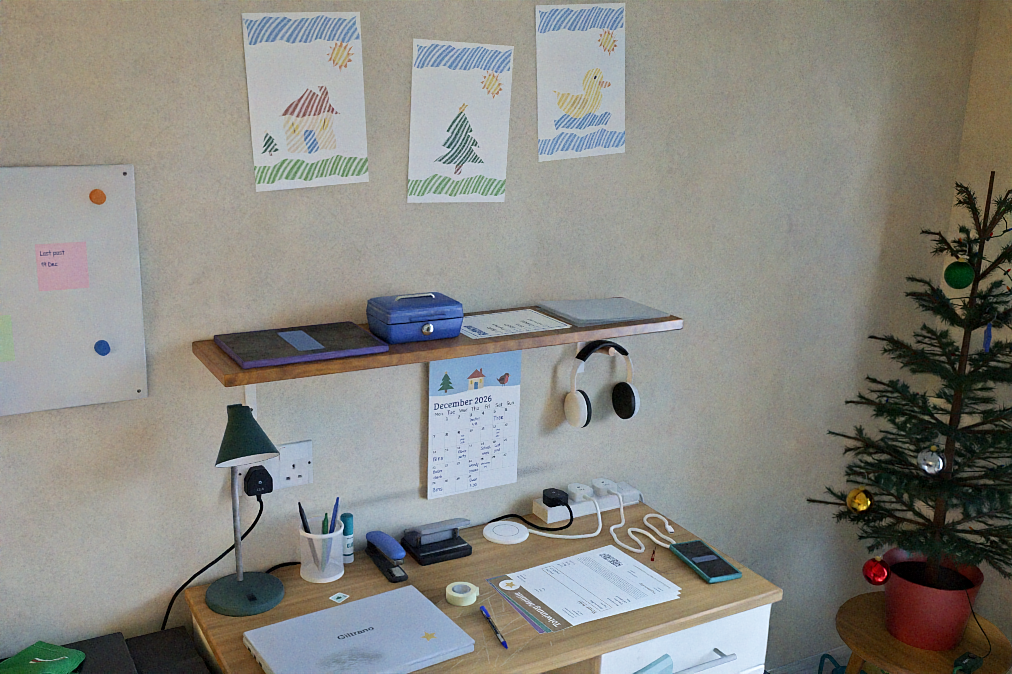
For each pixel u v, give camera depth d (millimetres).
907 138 2586
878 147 2544
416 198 1966
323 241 1899
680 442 2460
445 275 2040
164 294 1781
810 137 2425
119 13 1639
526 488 2267
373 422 2041
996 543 2321
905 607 2426
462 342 1868
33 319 1676
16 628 1796
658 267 2297
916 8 2492
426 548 2056
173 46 1690
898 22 2474
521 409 2209
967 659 2358
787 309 2526
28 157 1625
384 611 1810
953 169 2699
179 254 1777
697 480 2518
